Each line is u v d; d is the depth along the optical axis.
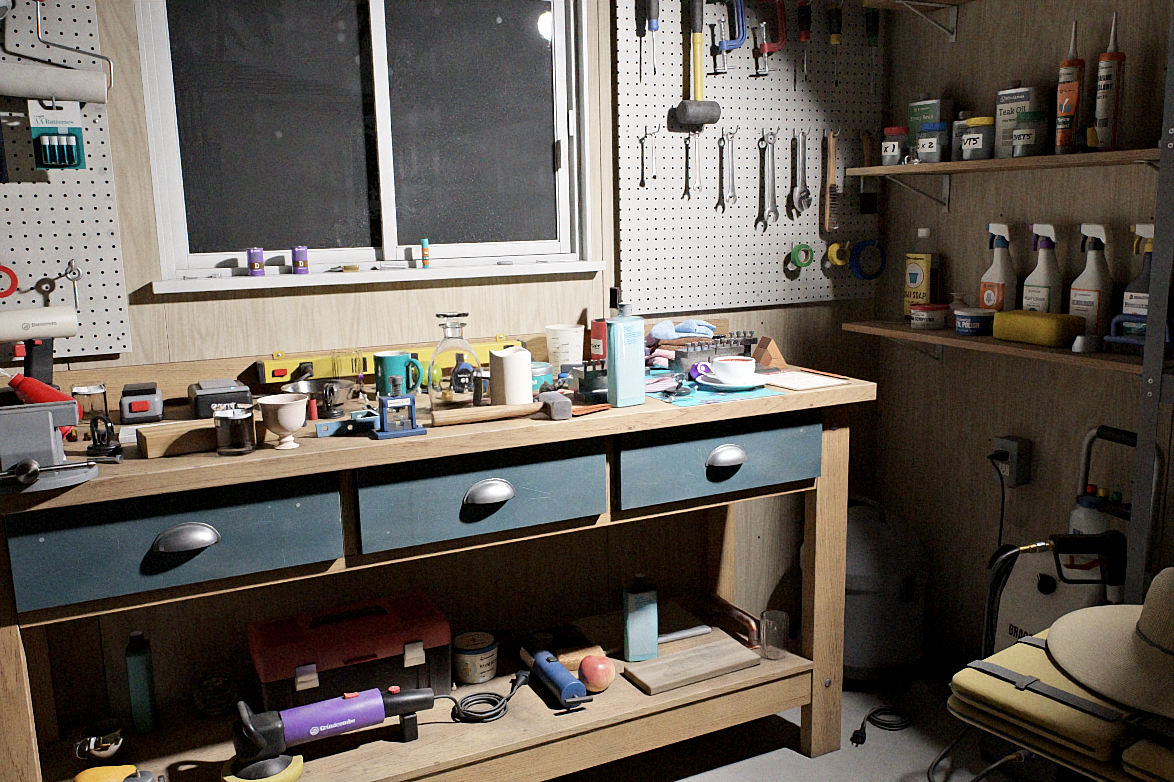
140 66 1.994
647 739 2.136
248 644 2.271
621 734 2.104
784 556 2.932
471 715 2.054
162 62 2.062
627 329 1.959
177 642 2.200
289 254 2.234
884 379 2.963
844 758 2.351
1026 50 2.406
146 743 2.008
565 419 1.882
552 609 2.611
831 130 2.739
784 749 2.395
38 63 1.896
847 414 2.235
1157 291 1.743
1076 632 1.399
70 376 2.007
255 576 1.707
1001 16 2.461
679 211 2.566
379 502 1.766
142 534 1.598
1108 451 2.313
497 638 2.265
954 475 2.750
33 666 1.986
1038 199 2.417
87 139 1.952
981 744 2.327
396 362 2.090
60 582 1.556
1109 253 2.261
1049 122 2.368
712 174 2.593
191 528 1.620
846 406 2.230
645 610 2.303
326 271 2.246
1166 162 1.706
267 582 1.718
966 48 2.568
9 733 1.572
